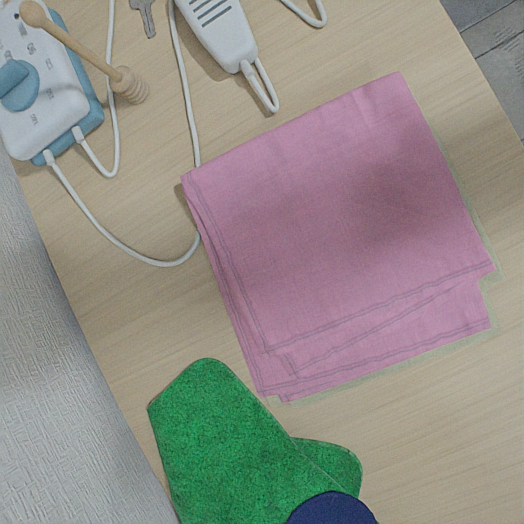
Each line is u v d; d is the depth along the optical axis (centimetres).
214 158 23.7
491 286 22.2
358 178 22.8
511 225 21.7
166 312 27.2
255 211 24.4
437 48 22.0
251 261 24.6
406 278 22.5
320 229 23.5
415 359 23.3
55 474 21.8
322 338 23.9
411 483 23.9
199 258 26.3
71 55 25.8
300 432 25.5
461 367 22.8
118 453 27.6
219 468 25.3
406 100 20.9
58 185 28.7
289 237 24.0
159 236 26.9
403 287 22.6
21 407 22.0
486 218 22.0
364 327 23.4
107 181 27.6
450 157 22.3
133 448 29.4
